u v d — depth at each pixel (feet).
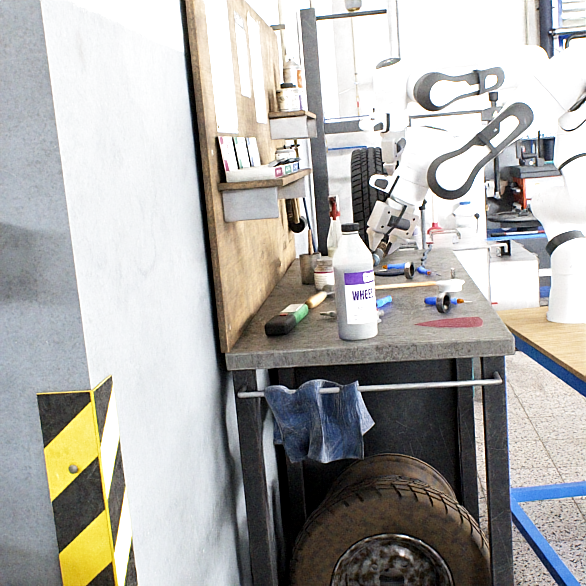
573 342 7.115
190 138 5.476
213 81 5.860
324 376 8.297
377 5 27.643
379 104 7.329
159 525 4.203
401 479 6.442
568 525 9.001
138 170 4.245
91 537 3.483
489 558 6.231
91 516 3.466
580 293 7.767
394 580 7.280
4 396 3.424
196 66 5.461
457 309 6.597
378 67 7.207
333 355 5.715
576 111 7.566
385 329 6.107
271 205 5.871
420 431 8.297
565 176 7.630
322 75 20.244
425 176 6.173
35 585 3.566
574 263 7.739
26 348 3.376
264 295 7.634
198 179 5.636
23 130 3.216
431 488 6.393
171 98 5.034
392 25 13.862
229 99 6.458
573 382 6.395
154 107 4.633
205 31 5.706
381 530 6.255
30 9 3.130
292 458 5.702
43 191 3.251
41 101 3.188
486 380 5.477
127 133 4.099
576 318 7.785
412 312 6.630
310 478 8.506
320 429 5.517
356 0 4.524
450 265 8.894
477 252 12.985
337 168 17.062
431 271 8.553
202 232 5.651
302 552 6.354
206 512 5.232
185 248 5.138
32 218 3.275
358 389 5.568
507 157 28.086
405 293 7.483
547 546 7.662
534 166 25.520
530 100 5.747
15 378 3.404
